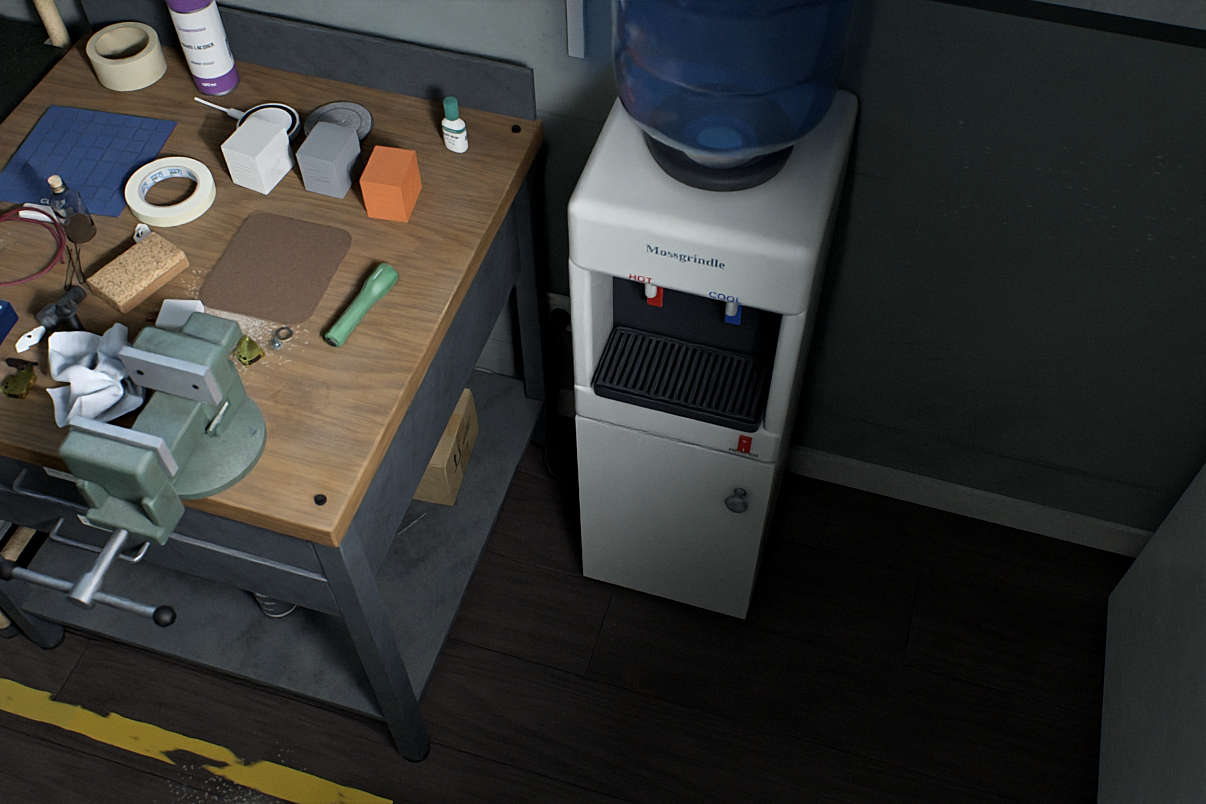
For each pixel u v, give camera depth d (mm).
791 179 1441
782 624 2128
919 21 1488
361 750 1986
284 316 1510
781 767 1972
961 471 2181
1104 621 2135
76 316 1456
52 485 1496
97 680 2058
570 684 2058
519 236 1883
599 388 1666
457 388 1760
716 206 1413
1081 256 1706
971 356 1935
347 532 1399
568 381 2323
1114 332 1802
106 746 1988
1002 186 1650
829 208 1429
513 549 2218
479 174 1675
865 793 1947
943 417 2076
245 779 1955
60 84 1789
